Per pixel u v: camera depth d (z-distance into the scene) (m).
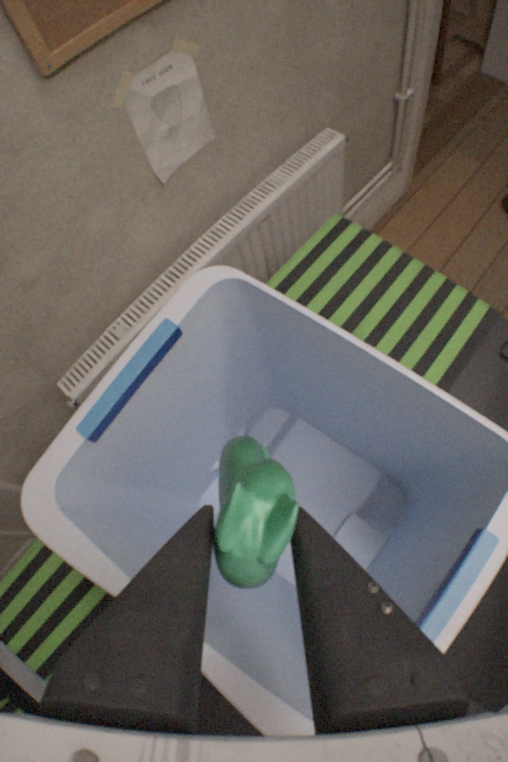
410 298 0.701
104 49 0.487
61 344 0.808
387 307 0.702
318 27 0.742
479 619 0.522
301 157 1.023
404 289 0.709
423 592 0.295
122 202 0.705
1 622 0.606
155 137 0.661
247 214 0.893
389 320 0.693
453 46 2.062
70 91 0.496
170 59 0.572
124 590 0.116
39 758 0.061
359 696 0.083
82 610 0.600
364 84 1.001
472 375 0.643
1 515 1.020
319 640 0.102
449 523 0.349
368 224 1.609
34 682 0.542
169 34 0.540
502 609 0.521
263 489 0.149
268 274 1.109
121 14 0.451
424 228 1.630
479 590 0.254
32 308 0.696
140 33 0.506
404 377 0.317
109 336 0.838
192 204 0.847
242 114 0.774
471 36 1.957
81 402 0.822
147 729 0.081
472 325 0.670
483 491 0.320
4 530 1.070
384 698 0.082
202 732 0.517
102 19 0.443
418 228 1.634
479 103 1.853
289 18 0.674
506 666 0.491
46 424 0.916
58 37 0.421
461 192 1.671
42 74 0.442
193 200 0.841
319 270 0.743
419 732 0.070
